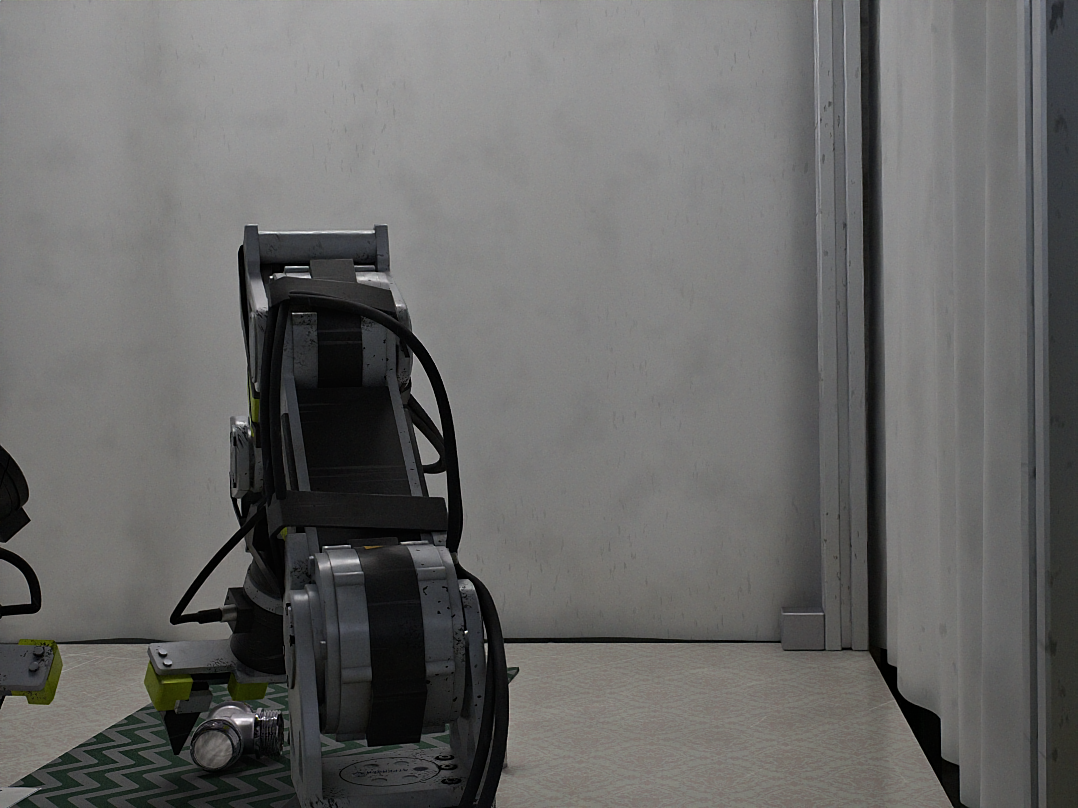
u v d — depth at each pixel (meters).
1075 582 0.517
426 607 0.623
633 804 0.987
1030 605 0.545
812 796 0.995
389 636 0.615
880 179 1.427
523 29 1.505
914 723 1.754
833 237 1.423
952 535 1.052
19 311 1.561
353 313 0.722
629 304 1.512
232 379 1.541
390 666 0.615
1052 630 0.519
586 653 1.458
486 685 0.619
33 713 1.271
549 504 1.530
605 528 1.528
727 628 1.505
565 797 1.006
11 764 1.117
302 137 1.530
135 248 1.561
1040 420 0.522
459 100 1.508
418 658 0.618
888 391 1.360
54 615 1.574
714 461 1.499
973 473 0.946
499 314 1.522
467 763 0.648
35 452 1.566
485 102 1.510
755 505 1.493
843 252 1.431
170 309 1.545
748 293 1.486
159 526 1.566
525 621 1.539
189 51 1.526
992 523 0.875
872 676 1.334
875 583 1.456
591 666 1.400
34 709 1.285
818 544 1.497
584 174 1.509
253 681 1.019
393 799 0.616
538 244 1.516
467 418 1.526
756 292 1.484
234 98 1.528
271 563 0.993
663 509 1.513
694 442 1.502
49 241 1.556
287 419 0.734
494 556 1.536
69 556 1.573
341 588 0.620
